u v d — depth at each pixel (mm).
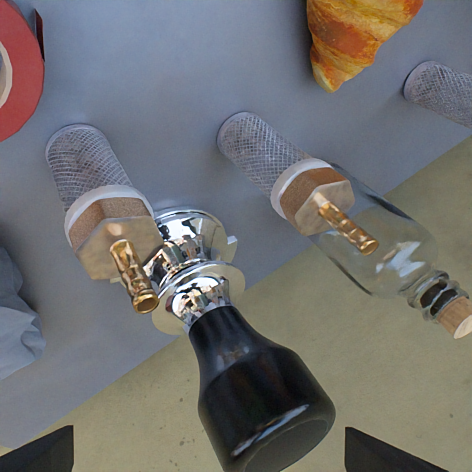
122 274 111
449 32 218
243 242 241
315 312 260
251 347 152
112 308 226
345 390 226
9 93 129
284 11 172
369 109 224
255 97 190
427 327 230
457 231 258
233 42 171
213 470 226
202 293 179
